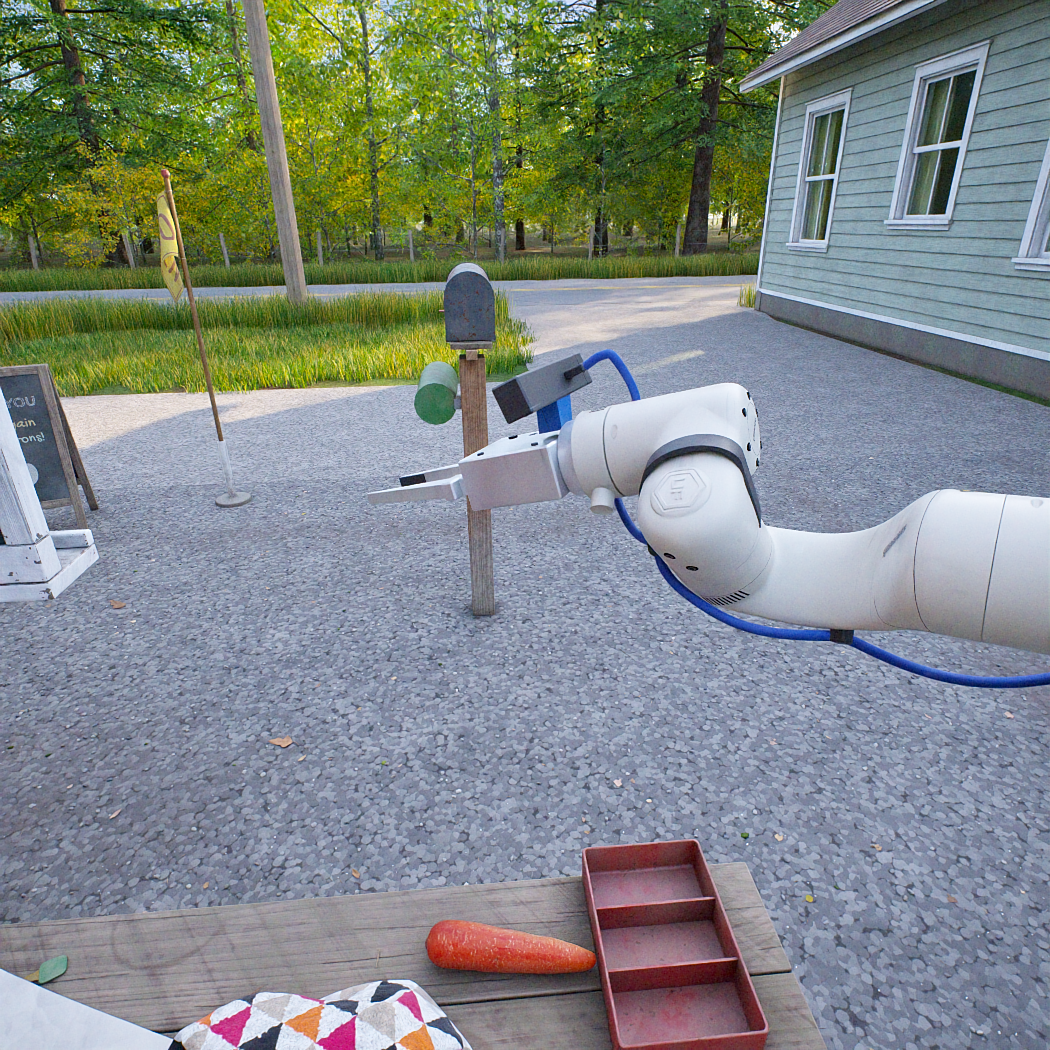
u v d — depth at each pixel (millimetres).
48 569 486
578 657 2435
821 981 1392
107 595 2899
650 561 3109
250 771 1952
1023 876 1605
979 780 1878
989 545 349
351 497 3893
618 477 521
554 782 1896
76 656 2489
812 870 1628
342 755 2005
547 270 17777
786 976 625
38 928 679
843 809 1794
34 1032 590
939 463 4268
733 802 1821
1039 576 335
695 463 451
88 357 7948
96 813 1820
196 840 1735
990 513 357
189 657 2472
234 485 3835
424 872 1640
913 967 1415
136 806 1840
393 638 2565
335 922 680
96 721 2160
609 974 598
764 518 3532
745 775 1908
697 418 477
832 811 1788
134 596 2887
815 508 3642
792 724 2097
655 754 1989
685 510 431
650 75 17919
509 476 559
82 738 2089
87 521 3634
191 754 2018
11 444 453
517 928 671
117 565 3155
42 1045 580
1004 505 359
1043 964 1416
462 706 2199
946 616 367
